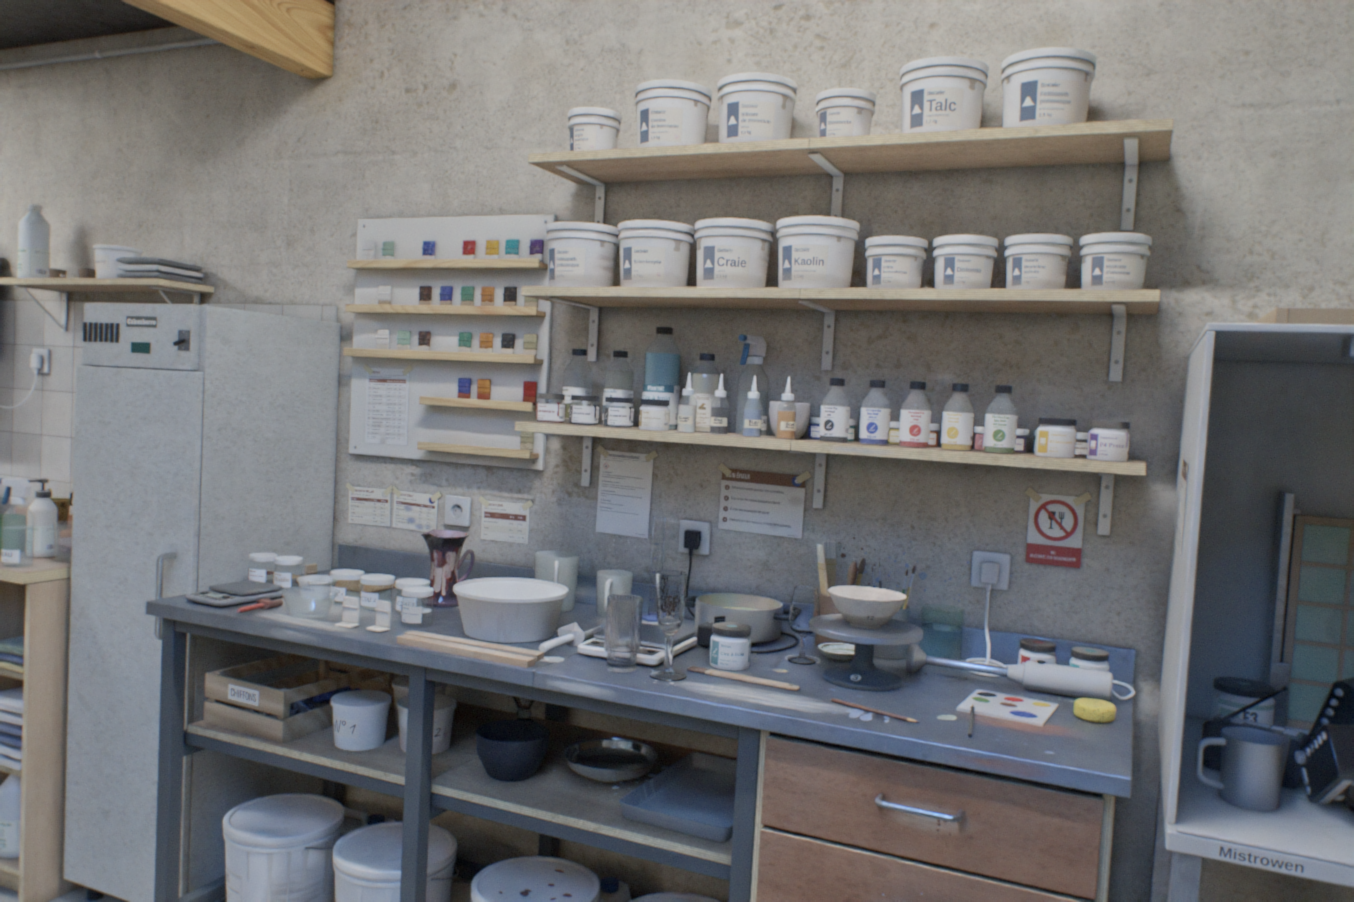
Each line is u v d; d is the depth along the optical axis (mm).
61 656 2780
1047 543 2221
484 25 2769
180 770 2470
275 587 2513
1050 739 1739
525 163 2726
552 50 2685
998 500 2262
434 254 2821
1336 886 2024
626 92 2602
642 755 2353
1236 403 2060
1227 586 2074
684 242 2391
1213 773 1764
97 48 3372
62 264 3465
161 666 2443
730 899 1870
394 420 2897
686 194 2545
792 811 1800
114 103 3346
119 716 2687
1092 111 2166
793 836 1801
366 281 2927
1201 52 2083
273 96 3073
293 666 2908
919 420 2121
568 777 2268
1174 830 1503
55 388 3479
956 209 2285
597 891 2254
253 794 2806
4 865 2797
